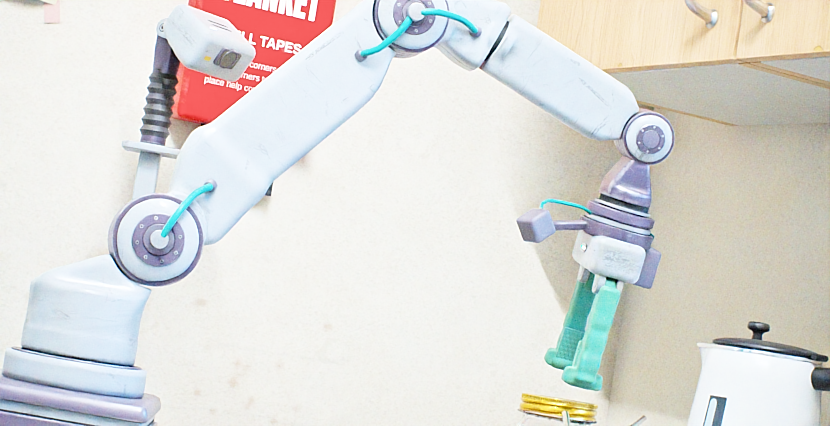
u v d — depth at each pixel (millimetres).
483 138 2485
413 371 2440
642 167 1732
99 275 1611
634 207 1732
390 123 2422
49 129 2216
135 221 1612
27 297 2205
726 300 2391
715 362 1932
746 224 2383
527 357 2519
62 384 1572
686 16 2030
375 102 2412
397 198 2428
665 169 2560
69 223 2229
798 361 1905
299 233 2365
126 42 2259
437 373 2456
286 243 2357
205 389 2309
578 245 1776
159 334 2281
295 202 2363
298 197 2364
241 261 2330
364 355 2408
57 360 1574
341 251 2392
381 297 2418
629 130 1725
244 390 2333
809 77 1970
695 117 2520
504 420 2503
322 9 2332
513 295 2508
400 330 2431
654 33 2079
